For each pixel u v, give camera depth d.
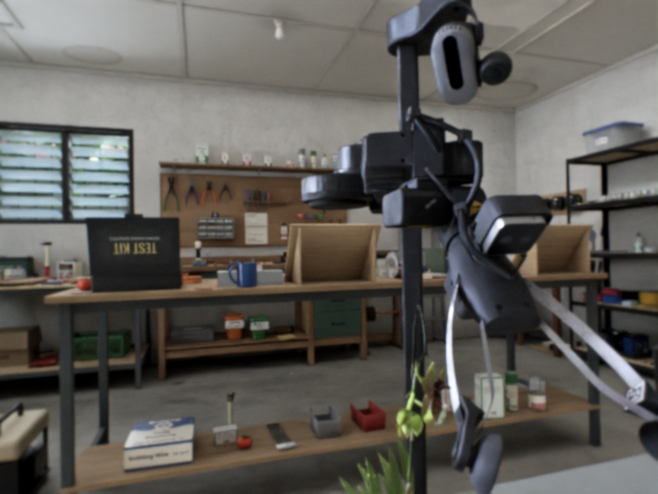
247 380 3.310
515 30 3.210
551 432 2.285
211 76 3.947
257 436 1.827
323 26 3.090
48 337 3.619
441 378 0.203
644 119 3.586
